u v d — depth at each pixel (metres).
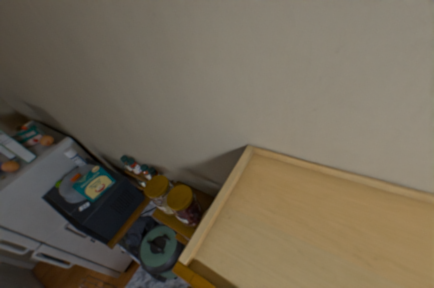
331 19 0.230
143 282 1.444
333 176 0.397
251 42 0.298
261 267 0.318
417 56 0.215
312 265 0.306
